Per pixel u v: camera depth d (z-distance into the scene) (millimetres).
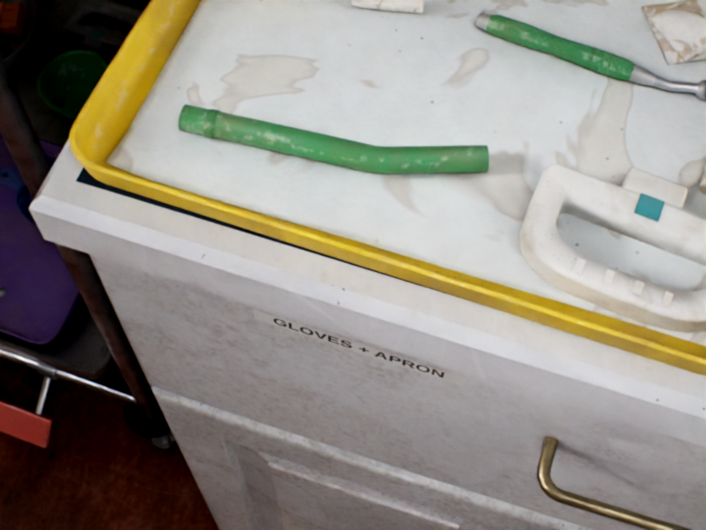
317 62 520
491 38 530
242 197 481
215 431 777
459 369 484
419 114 505
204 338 607
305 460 763
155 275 548
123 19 1297
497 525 747
